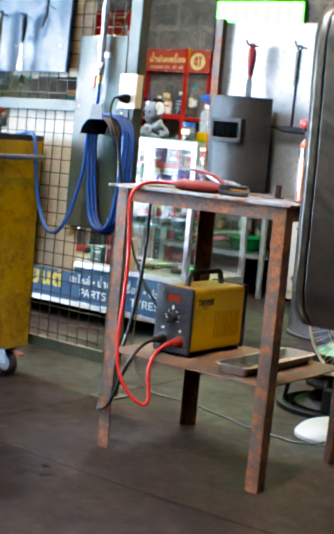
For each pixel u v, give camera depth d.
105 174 3.777
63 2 3.823
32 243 3.970
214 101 3.370
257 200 2.832
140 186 3.042
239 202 2.872
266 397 2.842
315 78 0.341
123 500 2.733
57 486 2.793
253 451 2.874
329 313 0.344
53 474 2.891
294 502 2.827
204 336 3.193
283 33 3.299
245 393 4.086
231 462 3.158
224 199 2.873
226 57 3.435
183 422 3.565
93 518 2.577
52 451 3.106
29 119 4.065
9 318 3.929
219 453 3.244
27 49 3.943
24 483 2.789
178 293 3.143
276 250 2.804
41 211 3.869
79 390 3.896
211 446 3.314
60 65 3.844
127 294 5.158
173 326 3.159
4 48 4.019
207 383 4.204
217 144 3.349
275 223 2.802
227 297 3.263
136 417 3.588
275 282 2.810
